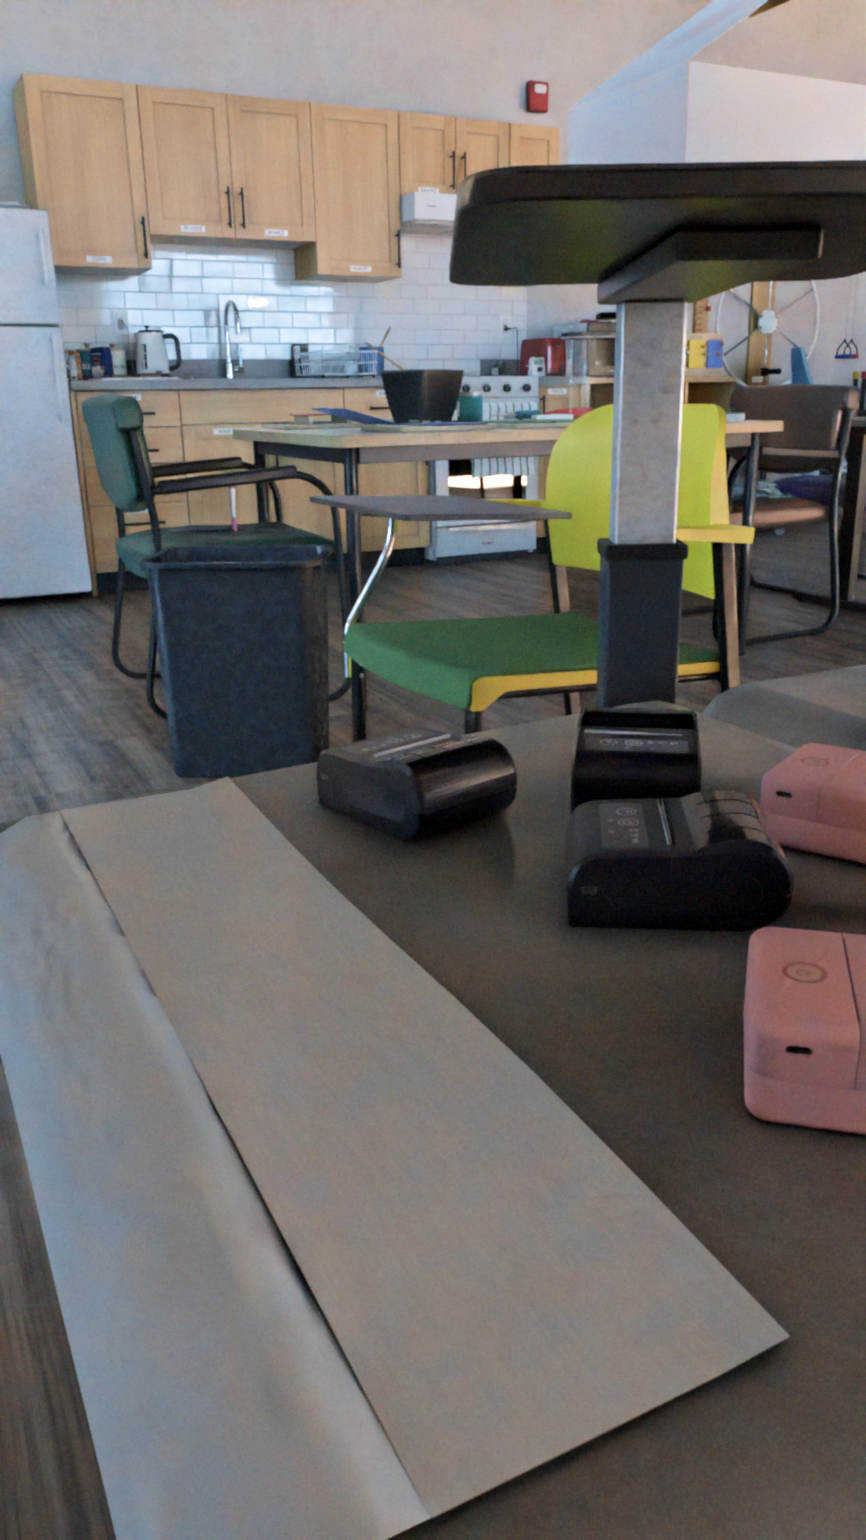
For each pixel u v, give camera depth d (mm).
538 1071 433
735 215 708
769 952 434
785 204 668
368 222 5352
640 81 849
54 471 4681
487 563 5778
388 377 3429
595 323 5934
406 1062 438
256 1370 302
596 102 900
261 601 2433
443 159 5432
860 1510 273
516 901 578
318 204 5217
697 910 539
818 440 3874
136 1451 306
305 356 5610
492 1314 317
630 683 1200
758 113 836
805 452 3718
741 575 3619
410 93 5580
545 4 5763
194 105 4866
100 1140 410
